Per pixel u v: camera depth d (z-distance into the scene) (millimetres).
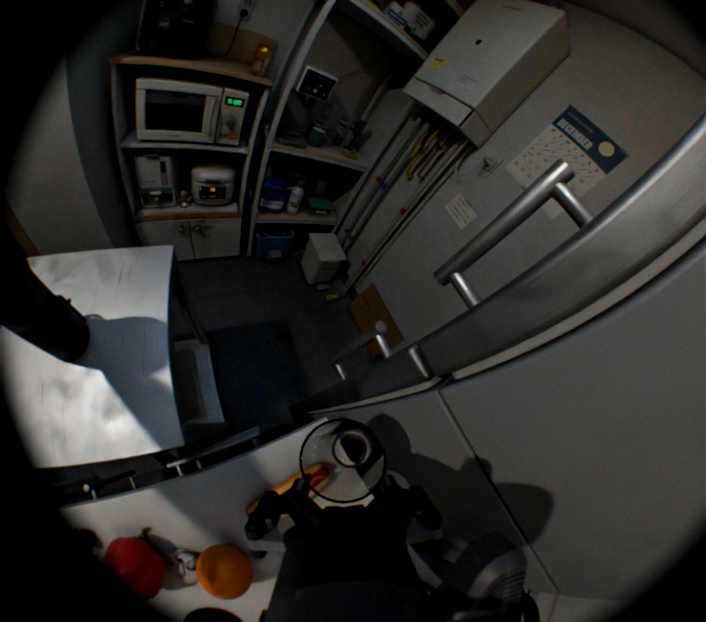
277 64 645
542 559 105
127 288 239
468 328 183
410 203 1001
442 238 994
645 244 77
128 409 156
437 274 234
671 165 52
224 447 249
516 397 154
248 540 56
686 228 54
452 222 942
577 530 89
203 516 118
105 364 156
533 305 140
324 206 1361
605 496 81
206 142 567
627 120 338
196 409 520
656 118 255
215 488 156
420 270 1118
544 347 140
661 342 71
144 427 161
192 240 875
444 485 226
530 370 145
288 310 1264
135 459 327
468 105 567
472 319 180
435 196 982
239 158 992
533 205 153
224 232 985
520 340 152
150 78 237
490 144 738
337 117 1110
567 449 117
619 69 273
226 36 382
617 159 412
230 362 879
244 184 848
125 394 163
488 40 425
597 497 86
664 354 69
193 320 568
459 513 210
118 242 476
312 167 1371
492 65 457
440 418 219
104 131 228
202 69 324
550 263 128
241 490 176
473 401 186
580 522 90
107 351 168
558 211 612
